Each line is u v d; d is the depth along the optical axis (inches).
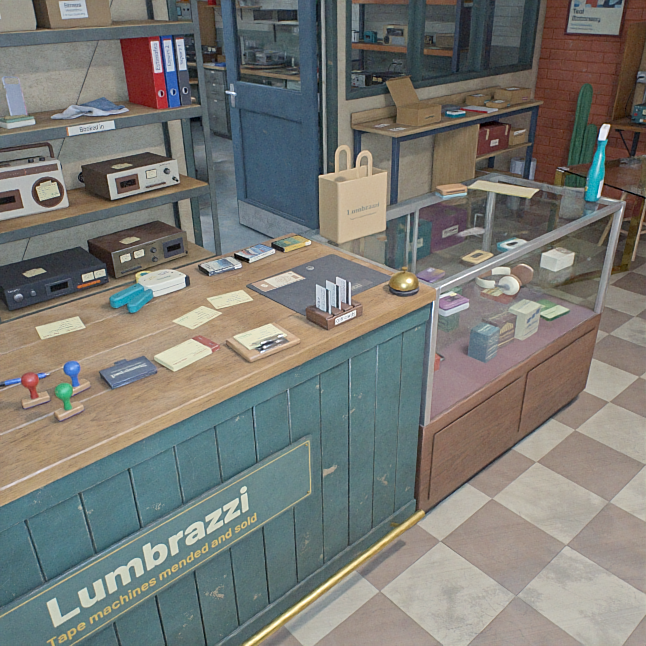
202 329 61.54
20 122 97.49
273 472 61.75
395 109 166.71
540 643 72.41
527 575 80.69
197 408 51.58
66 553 49.00
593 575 80.53
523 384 93.41
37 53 106.17
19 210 103.26
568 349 99.68
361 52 254.36
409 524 79.79
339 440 68.08
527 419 98.42
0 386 53.28
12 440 46.89
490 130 176.50
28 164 101.76
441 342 96.15
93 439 46.84
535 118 186.92
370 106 161.30
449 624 74.73
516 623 74.71
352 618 75.66
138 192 112.85
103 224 124.40
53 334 61.03
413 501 83.56
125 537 52.50
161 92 110.47
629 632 73.45
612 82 189.18
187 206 135.65
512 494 93.42
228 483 57.97
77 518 48.55
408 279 66.83
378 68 254.39
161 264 121.77
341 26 146.44
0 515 43.70
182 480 54.57
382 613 76.19
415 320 69.19
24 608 47.62
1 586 46.09
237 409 55.57
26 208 103.79
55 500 46.26
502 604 77.01
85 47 110.89
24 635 48.49
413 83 168.41
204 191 119.07
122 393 52.07
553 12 195.45
